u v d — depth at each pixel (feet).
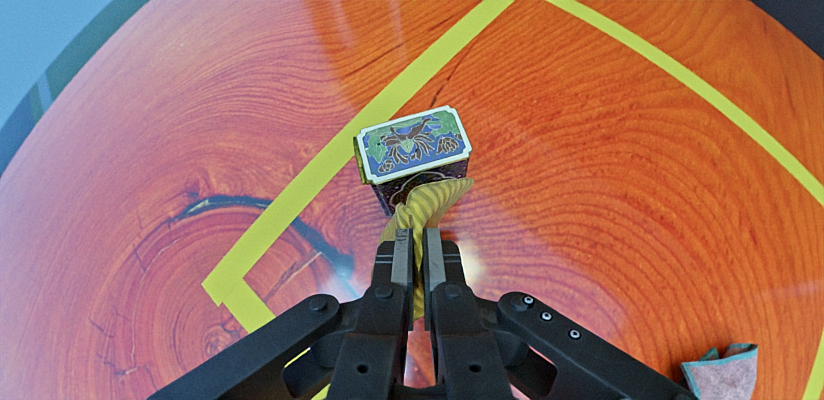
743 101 0.909
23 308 0.876
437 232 0.414
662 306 0.730
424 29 1.097
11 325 0.854
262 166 0.966
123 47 1.305
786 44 0.997
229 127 1.031
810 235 0.718
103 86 1.221
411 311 0.342
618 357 0.214
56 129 1.181
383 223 0.875
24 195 1.071
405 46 1.075
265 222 0.903
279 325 0.263
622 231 0.808
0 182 1.136
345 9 1.173
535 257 0.811
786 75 0.937
